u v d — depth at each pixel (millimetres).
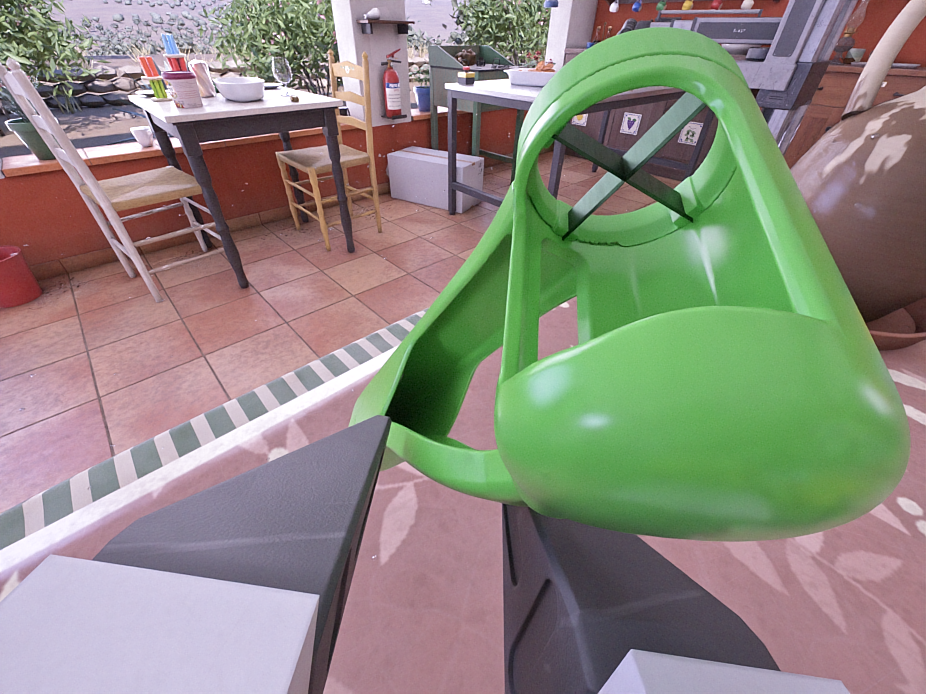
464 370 132
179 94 1462
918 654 187
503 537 83
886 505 247
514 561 75
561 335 378
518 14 6088
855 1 1604
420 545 224
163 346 1517
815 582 212
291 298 1798
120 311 1699
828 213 338
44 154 1756
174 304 1748
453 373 141
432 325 116
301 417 288
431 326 117
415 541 226
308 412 292
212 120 1463
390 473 258
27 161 1750
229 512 52
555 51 3632
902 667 183
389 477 256
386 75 2489
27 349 1492
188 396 1313
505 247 85
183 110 1455
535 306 63
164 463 551
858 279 346
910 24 324
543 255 85
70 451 1137
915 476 264
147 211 1884
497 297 100
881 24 2455
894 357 362
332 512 57
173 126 1442
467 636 191
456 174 2526
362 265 2060
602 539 65
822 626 196
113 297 1787
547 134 56
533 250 68
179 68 1585
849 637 192
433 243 2287
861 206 320
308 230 2410
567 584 53
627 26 1949
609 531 68
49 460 1113
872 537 231
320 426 283
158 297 1747
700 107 53
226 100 1670
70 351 1486
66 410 1260
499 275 93
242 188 2309
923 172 294
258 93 1630
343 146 2272
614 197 2969
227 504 54
